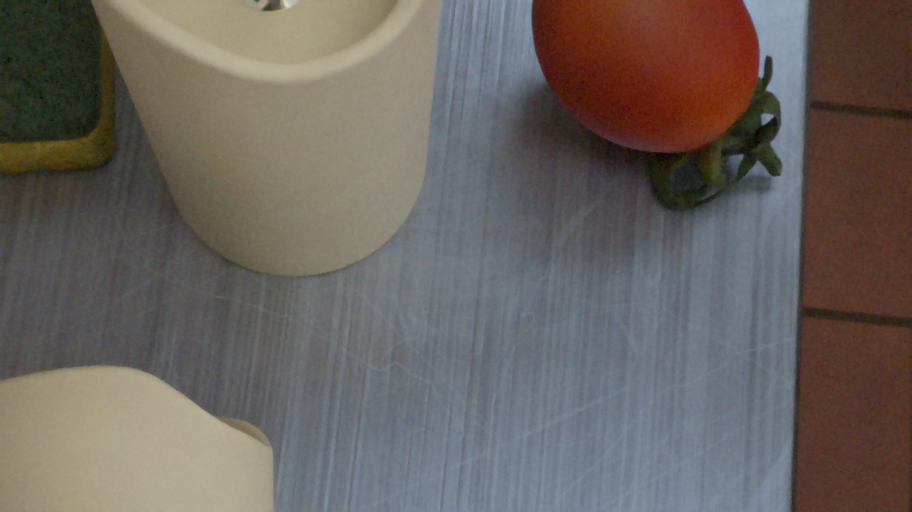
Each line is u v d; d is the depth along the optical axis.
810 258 1.387
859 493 1.330
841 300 1.378
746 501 0.416
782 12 0.458
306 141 0.324
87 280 0.423
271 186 0.350
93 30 0.410
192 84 0.296
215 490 0.345
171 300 0.423
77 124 0.402
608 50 0.386
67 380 0.340
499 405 0.420
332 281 0.427
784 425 0.423
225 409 0.415
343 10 0.323
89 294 0.422
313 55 0.320
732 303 0.432
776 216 0.440
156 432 0.340
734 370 0.426
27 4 0.410
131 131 0.436
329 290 0.426
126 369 0.342
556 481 0.415
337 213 0.378
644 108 0.393
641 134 0.402
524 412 0.420
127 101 0.438
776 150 0.445
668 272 0.433
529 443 0.417
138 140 0.435
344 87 0.303
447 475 0.414
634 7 0.383
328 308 0.425
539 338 0.426
